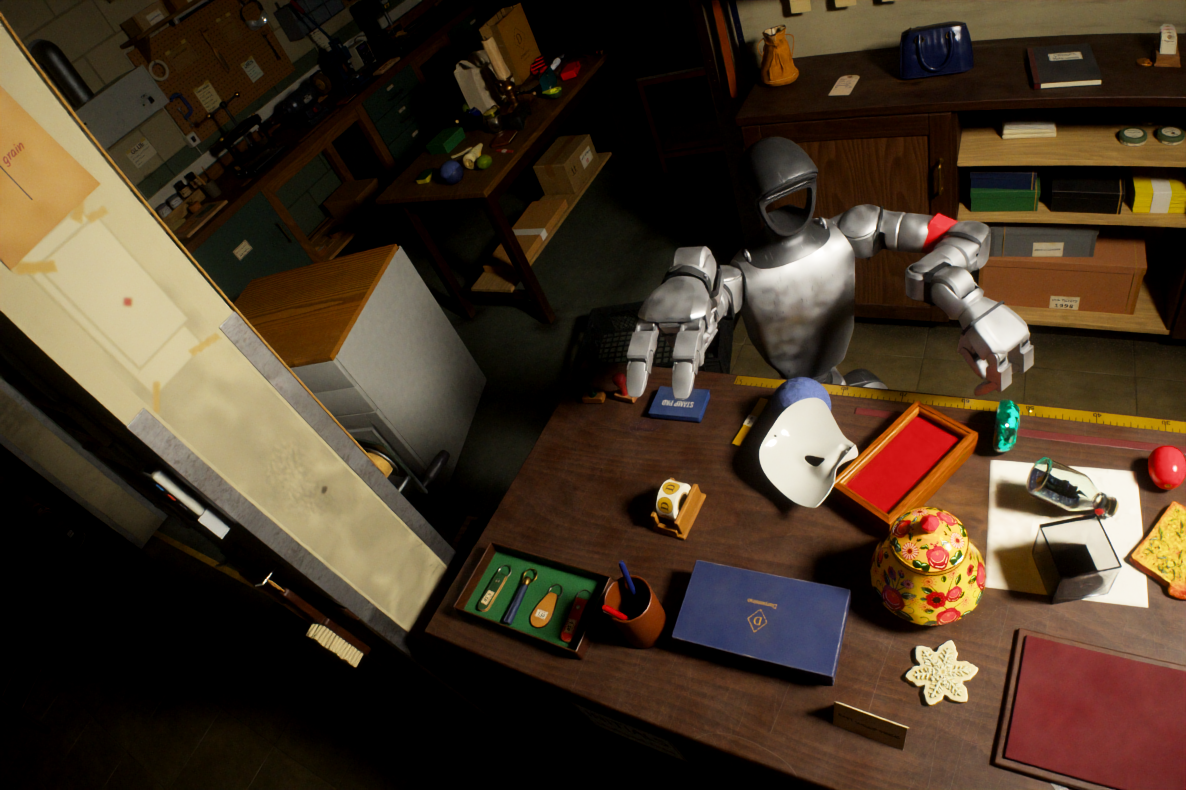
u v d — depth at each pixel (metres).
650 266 3.232
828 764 0.800
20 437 2.599
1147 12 1.624
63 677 2.680
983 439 1.024
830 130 1.943
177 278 0.804
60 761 2.363
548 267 3.536
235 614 2.597
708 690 0.914
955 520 0.818
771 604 0.920
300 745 2.101
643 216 3.560
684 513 1.076
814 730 0.833
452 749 1.934
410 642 1.223
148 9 3.138
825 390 1.117
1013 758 0.721
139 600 2.852
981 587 0.829
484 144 2.959
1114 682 0.730
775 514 1.063
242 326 0.886
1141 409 1.899
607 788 1.722
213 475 0.871
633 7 4.640
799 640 0.874
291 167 3.616
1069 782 0.685
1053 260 2.019
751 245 1.194
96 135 2.956
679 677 0.940
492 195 2.736
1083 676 0.748
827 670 0.836
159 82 3.406
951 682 0.803
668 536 1.102
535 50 3.436
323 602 1.132
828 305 1.193
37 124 0.641
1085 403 1.983
